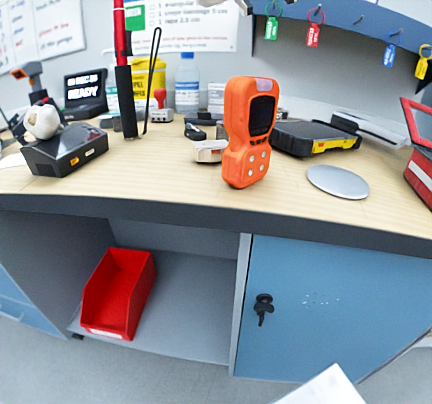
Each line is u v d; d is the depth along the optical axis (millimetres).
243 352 633
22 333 884
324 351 592
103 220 1028
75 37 499
